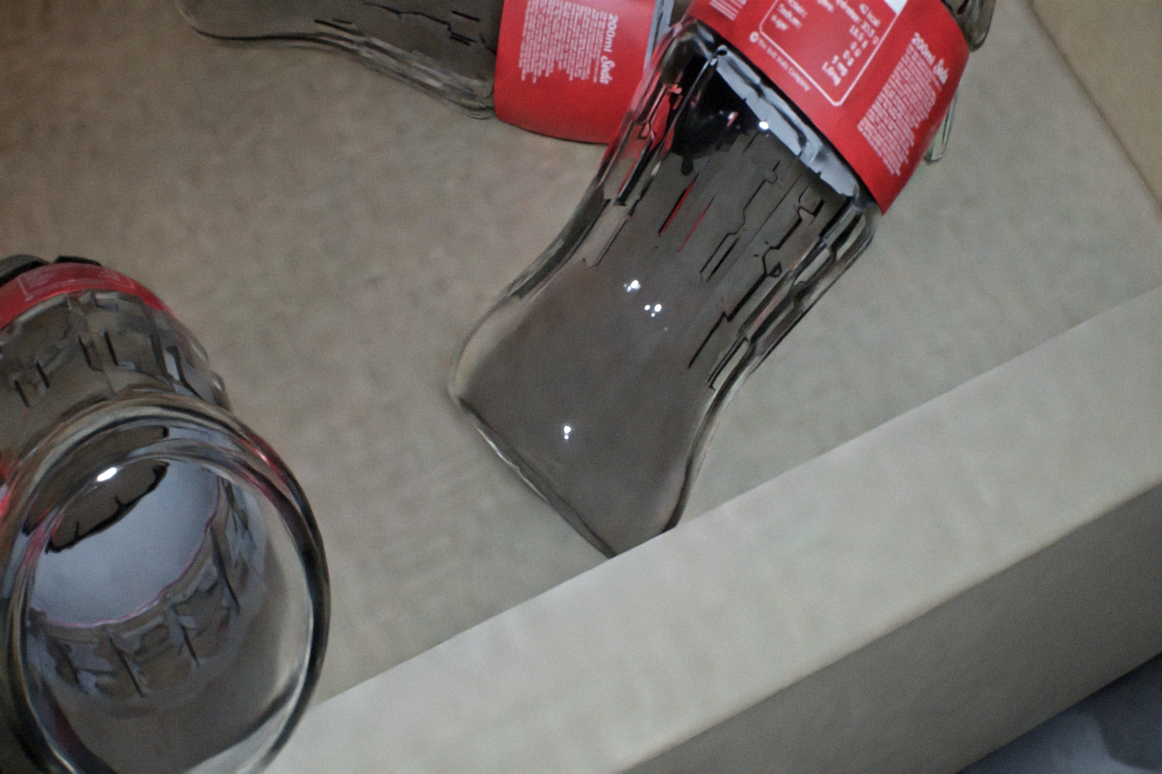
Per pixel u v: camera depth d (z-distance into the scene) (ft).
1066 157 1.675
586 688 1.130
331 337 1.574
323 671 1.447
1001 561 1.181
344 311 1.585
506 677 1.130
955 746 1.380
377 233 1.619
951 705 1.312
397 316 1.584
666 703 1.130
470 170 1.650
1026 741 1.448
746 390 1.563
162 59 1.695
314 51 1.702
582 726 1.121
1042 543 1.190
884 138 1.377
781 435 1.546
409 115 1.673
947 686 1.282
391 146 1.659
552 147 1.662
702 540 1.171
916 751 1.344
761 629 1.151
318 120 1.669
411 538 1.497
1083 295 1.613
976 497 1.193
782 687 1.146
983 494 1.194
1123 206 1.654
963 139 1.680
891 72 1.366
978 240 1.634
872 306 1.601
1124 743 1.448
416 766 1.106
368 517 1.504
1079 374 1.231
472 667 1.131
